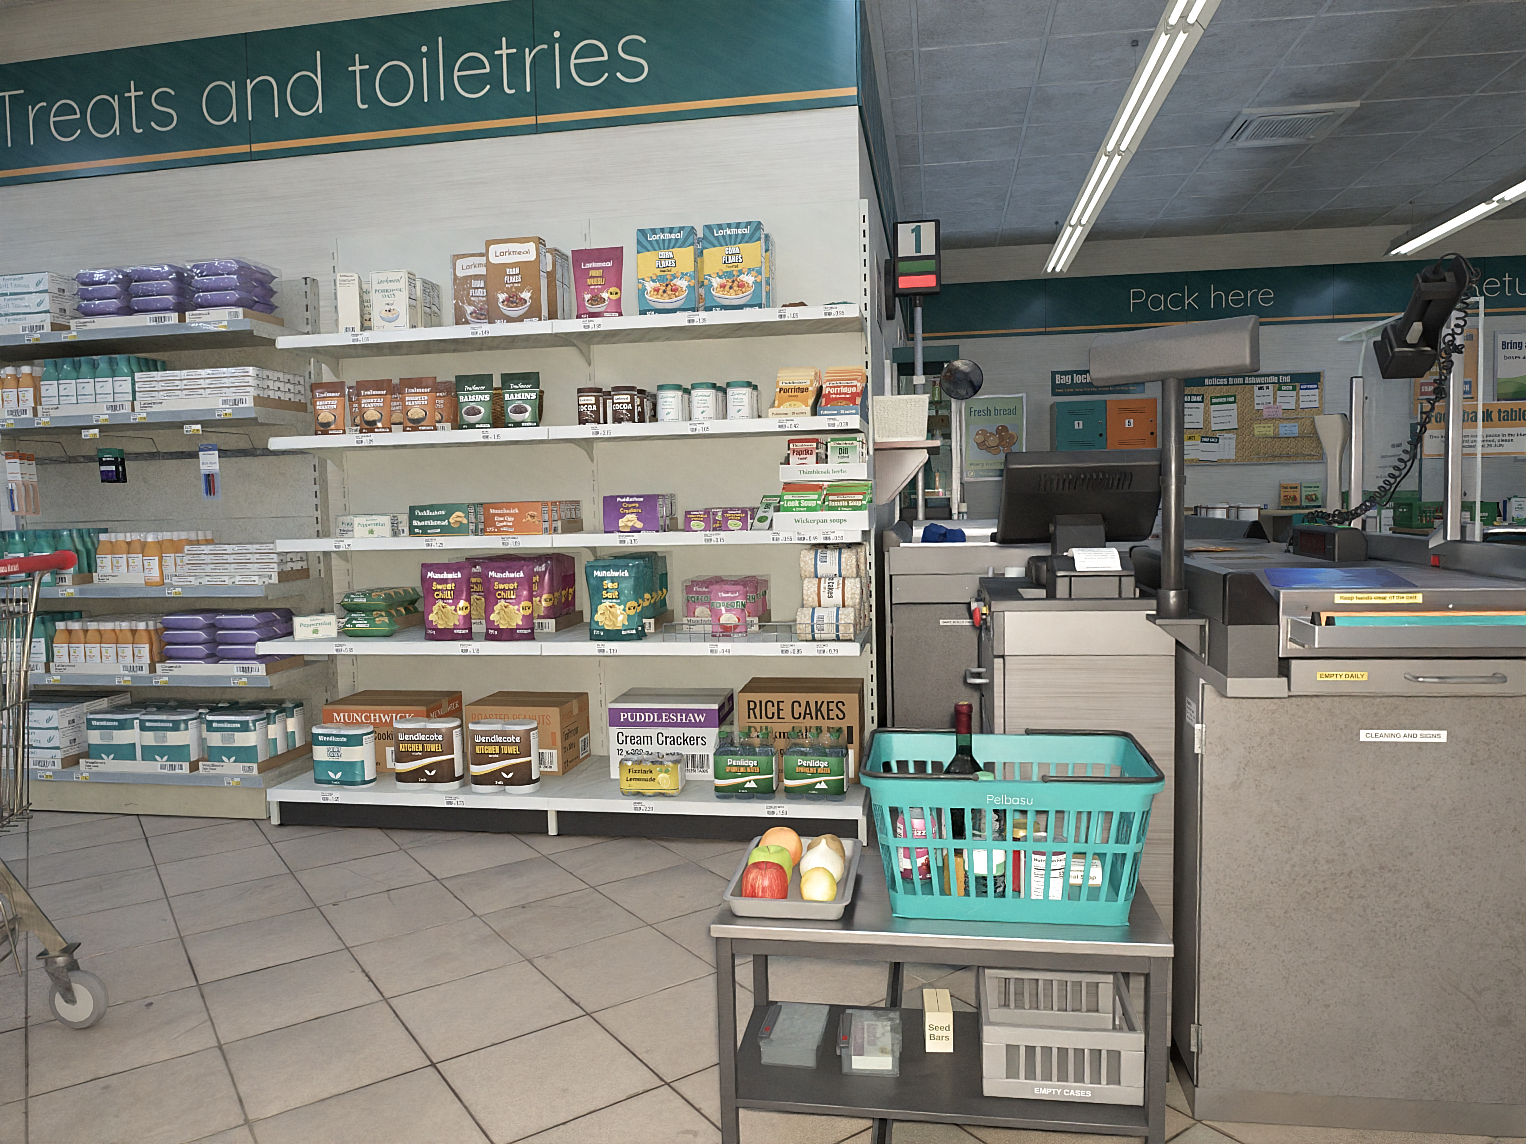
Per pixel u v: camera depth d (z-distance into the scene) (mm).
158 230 4079
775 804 3219
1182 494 1686
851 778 3440
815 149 3628
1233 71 5285
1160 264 8850
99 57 4053
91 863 3224
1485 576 1918
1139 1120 1551
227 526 4053
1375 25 4752
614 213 3765
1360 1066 1717
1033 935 1546
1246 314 8750
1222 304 8776
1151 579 2121
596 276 3452
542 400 3684
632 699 3615
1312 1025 1725
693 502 3783
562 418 3843
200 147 4007
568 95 3747
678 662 3836
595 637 3337
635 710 3545
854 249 3621
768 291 3534
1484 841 1659
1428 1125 1719
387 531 3558
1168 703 1852
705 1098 1894
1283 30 4801
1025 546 3624
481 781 3419
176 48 3994
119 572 3920
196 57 3983
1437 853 1673
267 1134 1804
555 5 3731
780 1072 1711
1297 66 5232
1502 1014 1673
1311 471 8766
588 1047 2082
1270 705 1700
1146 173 6993
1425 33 4841
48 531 3893
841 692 3440
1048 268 8415
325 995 2325
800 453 3382
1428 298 1922
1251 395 8787
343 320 3598
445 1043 2107
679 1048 2070
